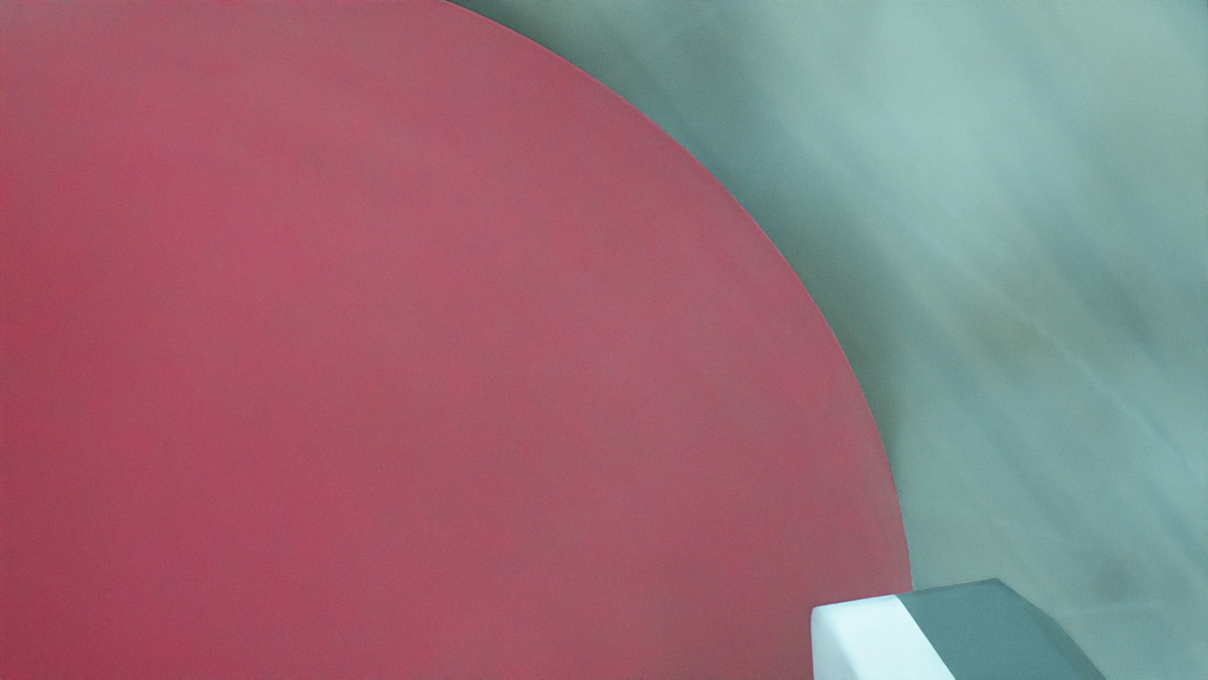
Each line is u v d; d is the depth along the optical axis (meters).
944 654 0.068
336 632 0.063
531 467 0.082
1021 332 0.154
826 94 0.149
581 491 0.084
